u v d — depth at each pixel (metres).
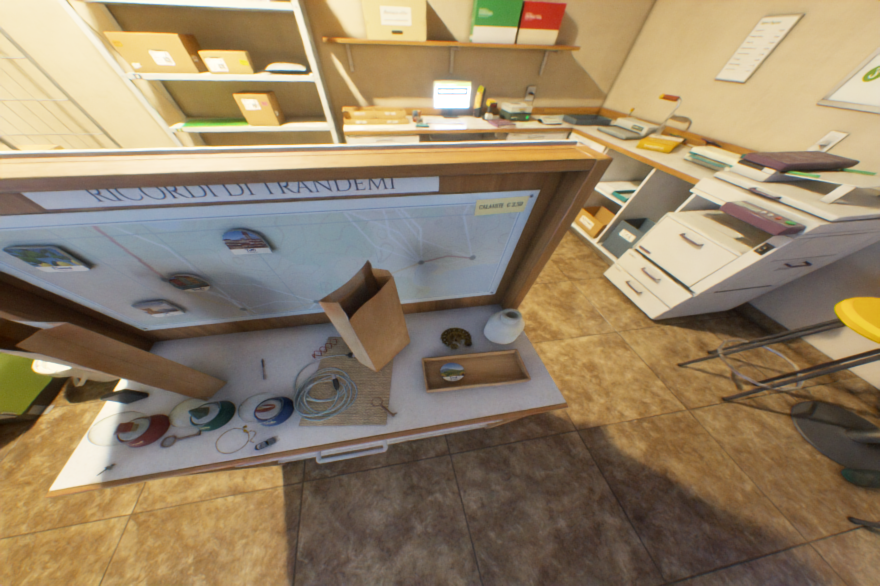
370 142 2.076
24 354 0.321
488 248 0.530
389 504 1.046
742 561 0.957
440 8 1.848
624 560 0.949
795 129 1.465
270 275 0.496
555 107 2.533
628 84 2.315
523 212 0.458
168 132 1.920
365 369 0.603
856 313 0.921
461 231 0.475
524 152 0.350
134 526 0.981
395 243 0.475
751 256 1.209
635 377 1.472
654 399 1.384
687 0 1.813
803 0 1.360
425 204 0.410
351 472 1.121
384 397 0.558
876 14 1.181
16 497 1.032
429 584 0.896
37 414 1.244
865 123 1.257
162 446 0.481
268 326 0.667
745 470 1.161
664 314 1.674
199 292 0.506
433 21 1.898
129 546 0.943
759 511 1.060
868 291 1.336
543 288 1.983
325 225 0.414
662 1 1.954
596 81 2.405
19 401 1.173
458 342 0.643
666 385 1.442
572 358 1.550
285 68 1.750
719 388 1.438
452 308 0.744
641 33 2.135
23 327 0.363
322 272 0.513
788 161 1.145
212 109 2.137
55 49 1.731
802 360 1.581
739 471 1.158
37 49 1.719
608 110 2.531
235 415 0.527
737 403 1.379
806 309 1.552
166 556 0.928
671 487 1.110
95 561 0.914
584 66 2.288
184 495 1.050
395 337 0.558
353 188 0.368
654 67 2.090
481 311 0.745
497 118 2.405
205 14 1.704
